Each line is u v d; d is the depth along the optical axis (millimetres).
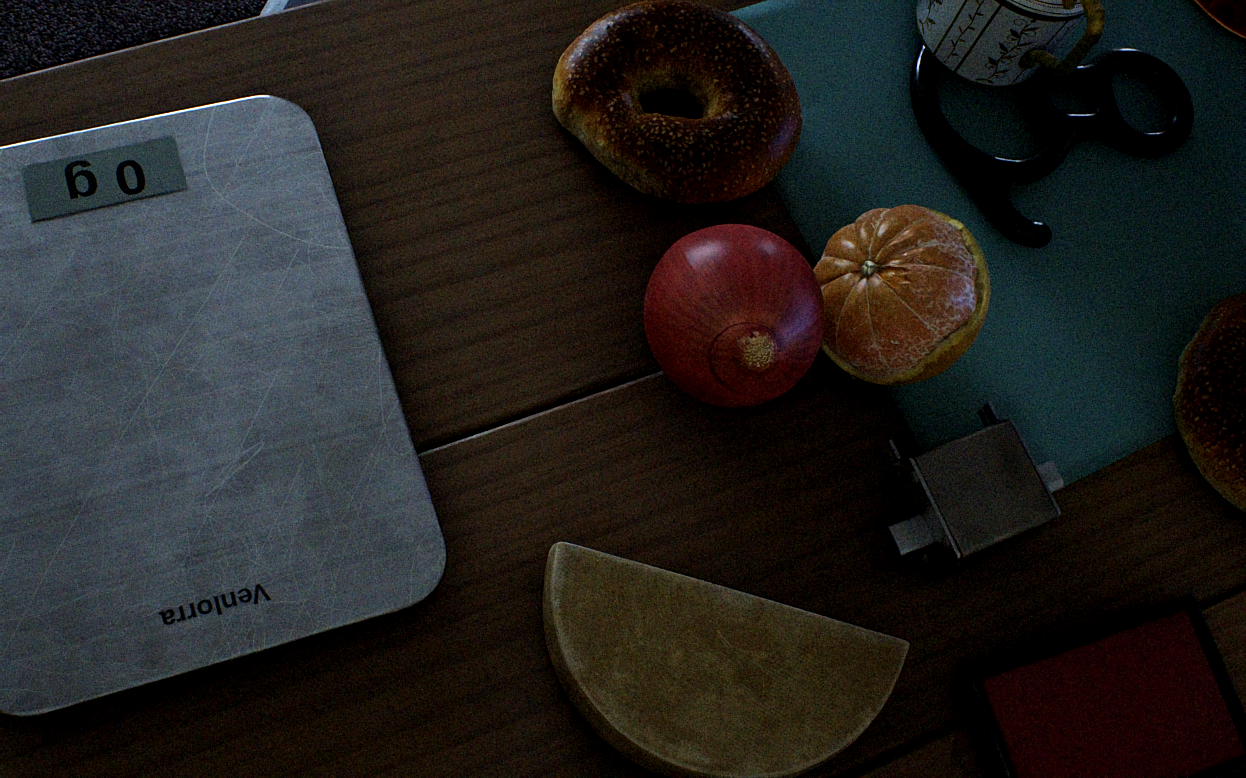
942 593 591
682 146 611
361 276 574
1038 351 641
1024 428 625
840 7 689
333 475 542
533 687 545
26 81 595
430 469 568
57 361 537
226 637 513
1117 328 653
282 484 537
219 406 543
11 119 587
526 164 625
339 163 609
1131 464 630
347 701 531
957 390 626
